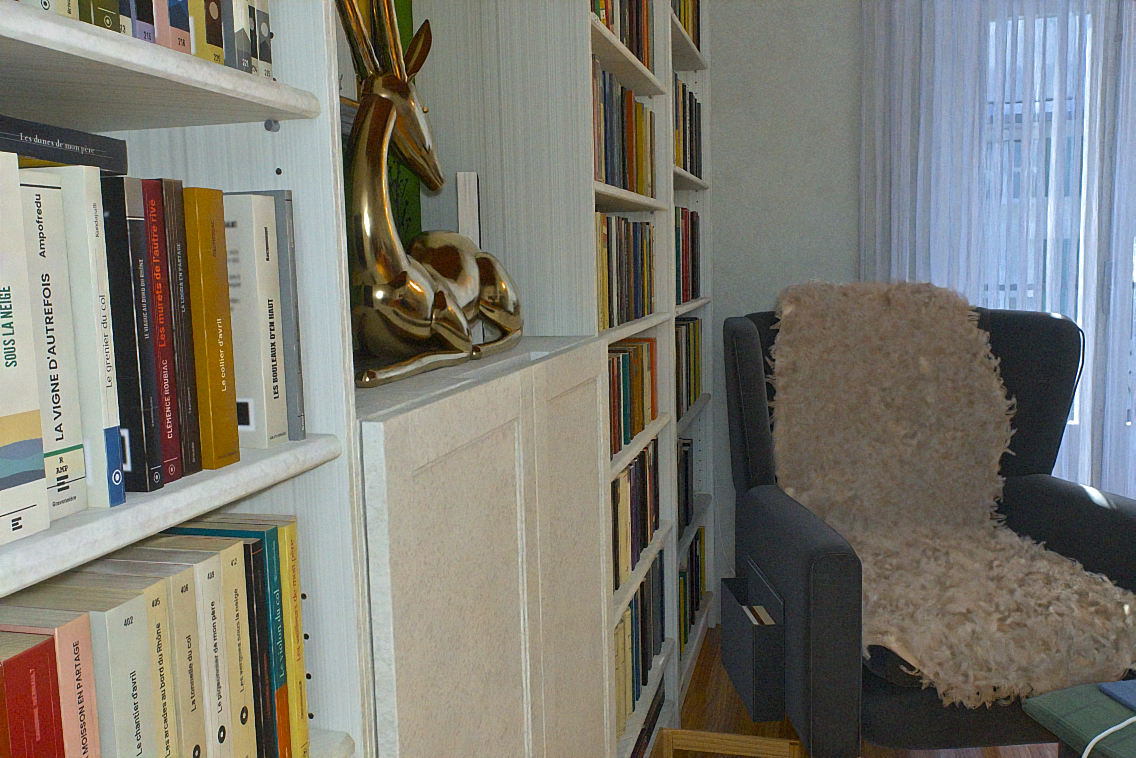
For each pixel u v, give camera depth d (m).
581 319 1.526
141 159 0.751
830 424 2.485
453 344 1.130
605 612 1.518
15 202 0.465
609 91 1.765
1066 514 2.248
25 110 0.646
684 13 2.655
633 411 1.998
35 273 0.489
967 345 2.533
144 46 0.530
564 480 1.297
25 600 0.549
